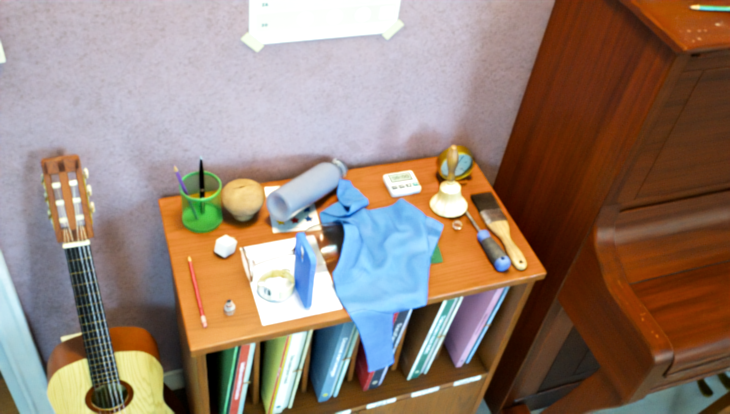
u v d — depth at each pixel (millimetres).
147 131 1419
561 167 1540
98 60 1275
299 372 1559
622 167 1360
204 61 1349
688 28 1191
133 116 1383
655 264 1520
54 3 1177
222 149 1516
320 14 1359
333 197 1589
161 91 1364
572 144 1490
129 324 1822
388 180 1623
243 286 1391
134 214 1563
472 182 1676
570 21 1430
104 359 1553
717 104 1330
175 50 1312
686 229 1559
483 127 1740
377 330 1426
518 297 1583
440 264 1488
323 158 1634
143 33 1267
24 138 1337
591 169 1443
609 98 1356
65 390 1565
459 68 1577
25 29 1191
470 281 1465
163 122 1416
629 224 1499
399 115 1618
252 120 1487
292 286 1369
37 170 1398
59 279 1627
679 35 1171
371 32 1428
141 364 1602
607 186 1404
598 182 1429
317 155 1621
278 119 1509
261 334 1320
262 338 1327
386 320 1417
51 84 1278
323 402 1679
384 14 1408
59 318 1719
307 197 1484
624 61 1301
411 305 1411
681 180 1477
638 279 1494
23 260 1550
